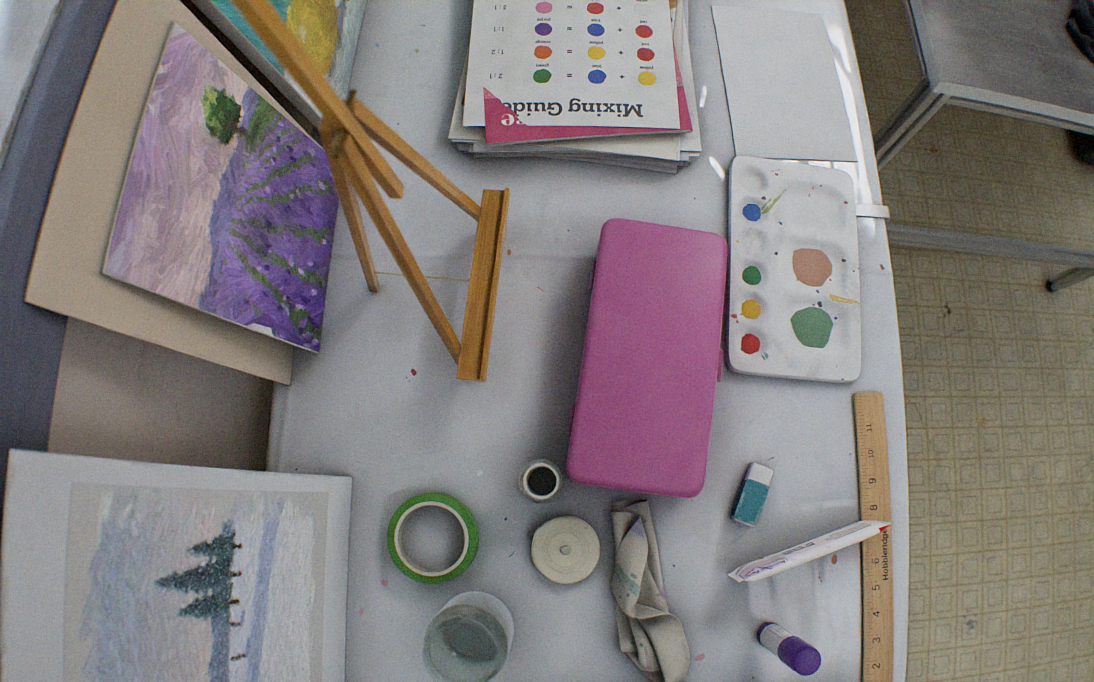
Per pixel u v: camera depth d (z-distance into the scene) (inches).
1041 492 49.24
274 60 19.95
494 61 24.17
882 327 22.86
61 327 12.64
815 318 22.70
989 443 50.41
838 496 21.45
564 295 23.25
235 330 19.20
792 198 23.85
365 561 21.10
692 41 25.86
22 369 11.39
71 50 11.96
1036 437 50.42
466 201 19.98
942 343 52.56
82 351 14.17
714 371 20.25
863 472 21.45
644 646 19.57
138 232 14.53
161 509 13.24
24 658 9.22
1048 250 45.94
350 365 22.69
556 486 19.73
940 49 26.73
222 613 14.83
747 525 20.92
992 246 45.69
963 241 45.78
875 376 22.43
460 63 25.63
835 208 23.71
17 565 9.44
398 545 20.53
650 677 19.73
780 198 23.72
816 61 25.59
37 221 11.64
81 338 14.12
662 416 19.90
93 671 10.71
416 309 23.15
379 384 22.53
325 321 23.08
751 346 22.48
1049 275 54.05
